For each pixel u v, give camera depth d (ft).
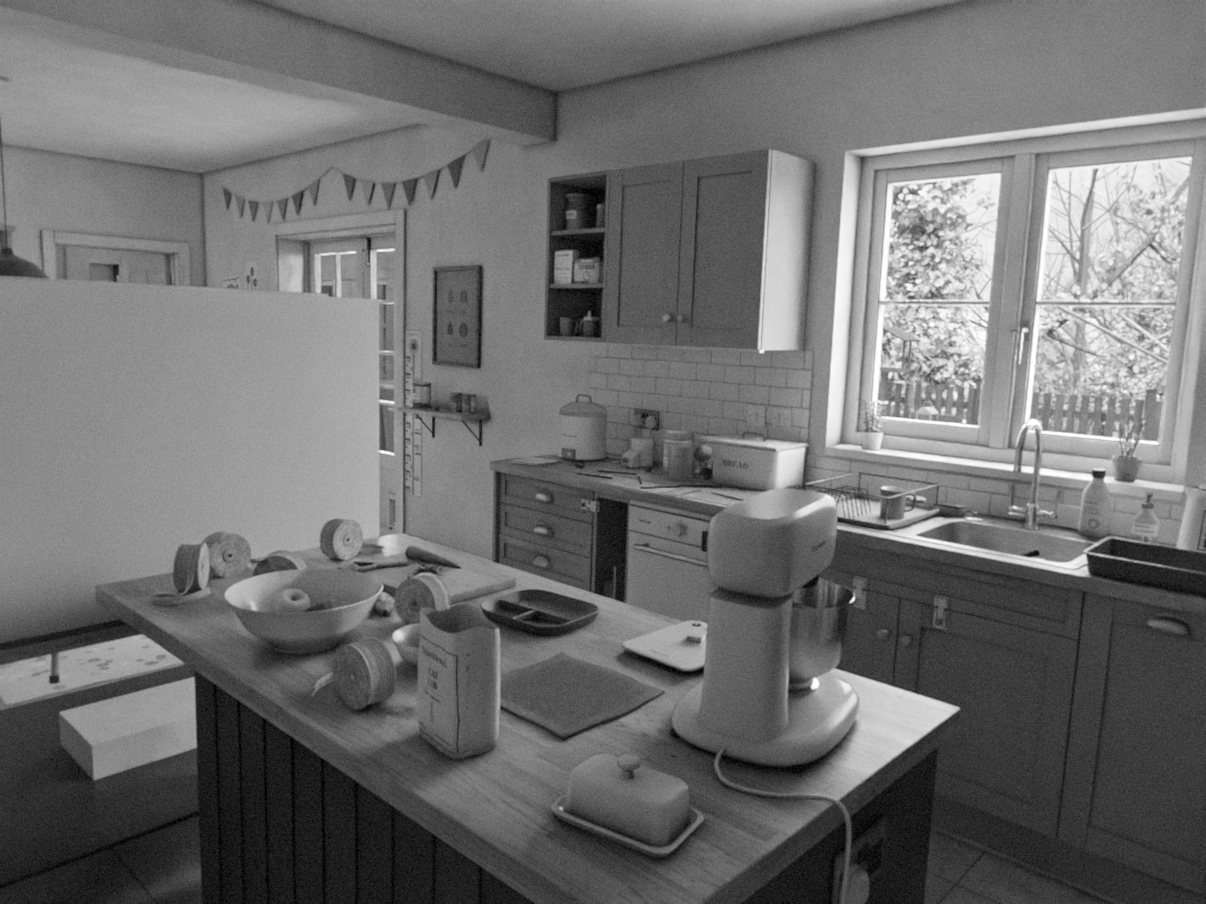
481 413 16.080
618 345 12.401
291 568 6.113
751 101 11.731
